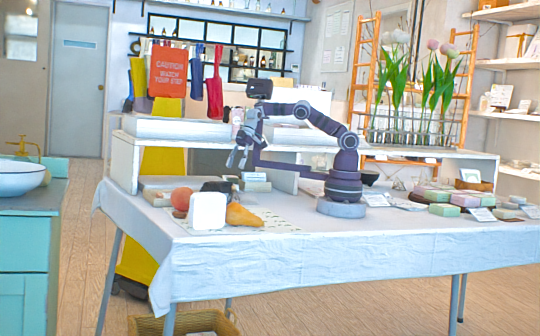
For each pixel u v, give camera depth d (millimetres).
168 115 2880
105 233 4178
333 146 2411
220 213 1615
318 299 3207
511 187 4860
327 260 1718
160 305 1440
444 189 2435
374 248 1792
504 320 3141
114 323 2651
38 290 1479
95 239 4000
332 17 7432
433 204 2157
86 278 3209
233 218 1639
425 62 5239
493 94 4877
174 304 1602
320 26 7882
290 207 2031
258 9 8105
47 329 1533
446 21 4951
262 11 8297
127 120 2171
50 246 1492
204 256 1535
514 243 2078
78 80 7842
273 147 2204
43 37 7247
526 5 4195
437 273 1929
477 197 2264
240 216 1643
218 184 1800
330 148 2322
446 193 2299
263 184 2288
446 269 1945
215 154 3279
